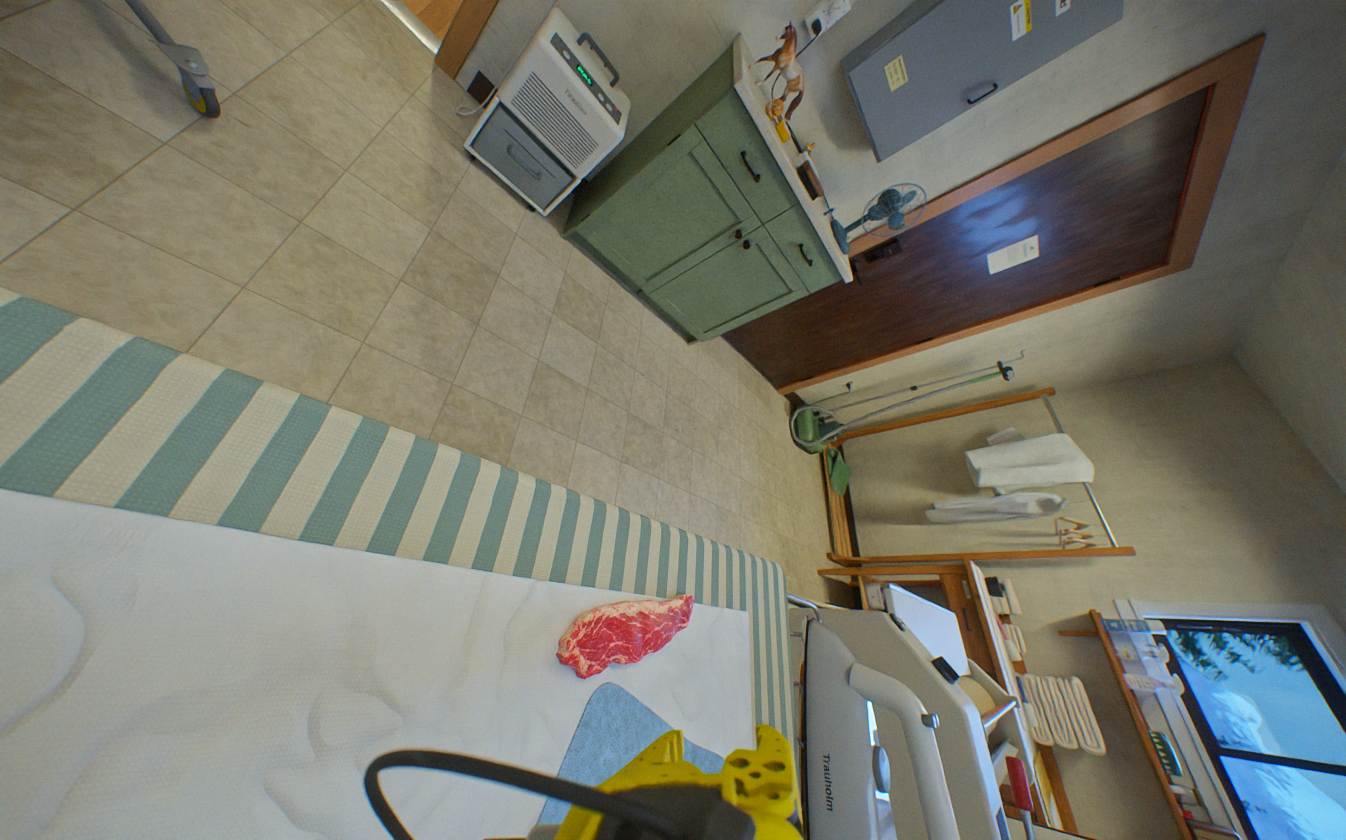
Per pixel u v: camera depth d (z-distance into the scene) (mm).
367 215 1088
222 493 168
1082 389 2776
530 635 248
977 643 2057
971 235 1844
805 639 546
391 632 196
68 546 136
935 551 2925
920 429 3355
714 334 2103
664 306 1949
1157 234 1770
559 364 1469
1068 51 1265
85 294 688
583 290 1684
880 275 2083
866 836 409
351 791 171
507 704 227
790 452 2963
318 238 982
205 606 155
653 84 1428
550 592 267
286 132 993
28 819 119
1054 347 2454
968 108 1332
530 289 1461
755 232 1553
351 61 1174
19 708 122
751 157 1311
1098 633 2147
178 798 139
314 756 166
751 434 2541
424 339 1114
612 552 320
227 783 147
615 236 1630
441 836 189
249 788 151
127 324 714
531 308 1440
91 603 136
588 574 297
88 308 686
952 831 393
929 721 434
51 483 138
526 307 1424
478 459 259
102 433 149
